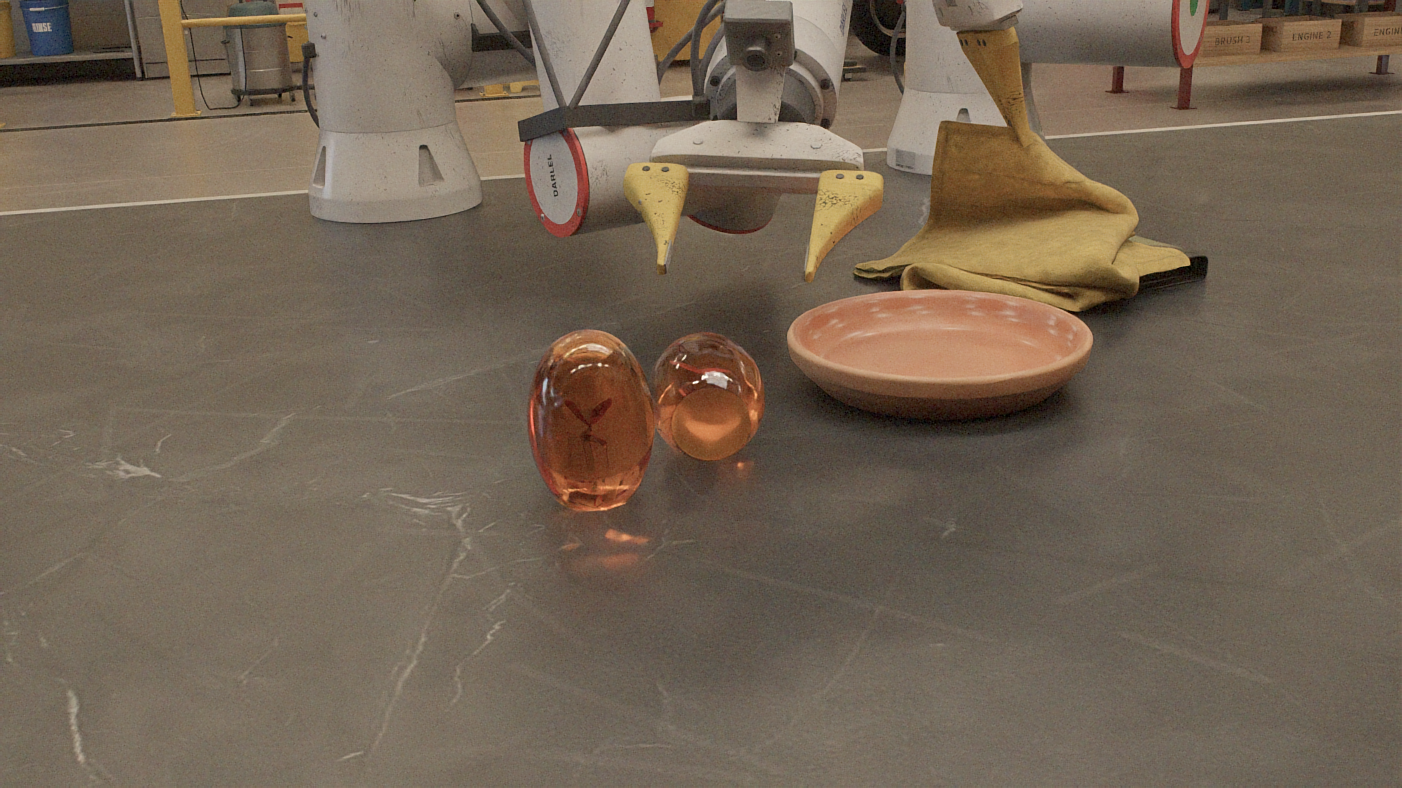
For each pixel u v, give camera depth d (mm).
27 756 449
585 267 1013
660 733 449
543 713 463
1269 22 7353
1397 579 530
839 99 7770
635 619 520
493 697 473
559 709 465
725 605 528
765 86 780
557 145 885
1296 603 516
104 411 756
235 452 693
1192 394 726
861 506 608
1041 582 537
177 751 449
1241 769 421
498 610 530
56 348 868
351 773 434
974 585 537
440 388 773
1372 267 944
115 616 536
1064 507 601
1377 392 720
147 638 519
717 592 538
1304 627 499
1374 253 978
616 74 879
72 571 574
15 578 569
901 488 625
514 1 1188
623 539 585
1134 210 934
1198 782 416
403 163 1172
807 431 694
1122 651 488
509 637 511
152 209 1260
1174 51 1177
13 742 457
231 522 614
